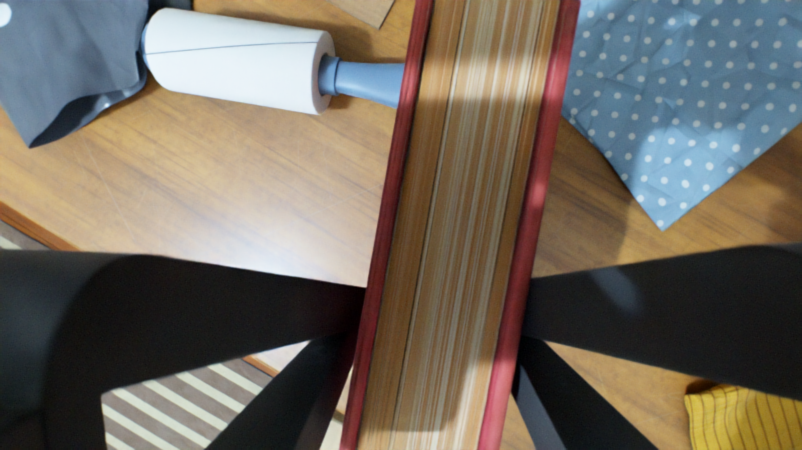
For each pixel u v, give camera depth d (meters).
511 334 0.063
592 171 0.258
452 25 0.062
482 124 0.063
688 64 0.244
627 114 0.248
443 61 0.063
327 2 0.267
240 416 0.060
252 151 0.280
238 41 0.224
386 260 0.065
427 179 0.065
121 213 0.294
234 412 1.234
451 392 0.068
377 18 0.261
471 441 0.068
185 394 1.246
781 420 0.256
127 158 0.290
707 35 0.241
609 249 0.261
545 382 0.064
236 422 0.059
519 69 0.062
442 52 0.063
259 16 0.273
